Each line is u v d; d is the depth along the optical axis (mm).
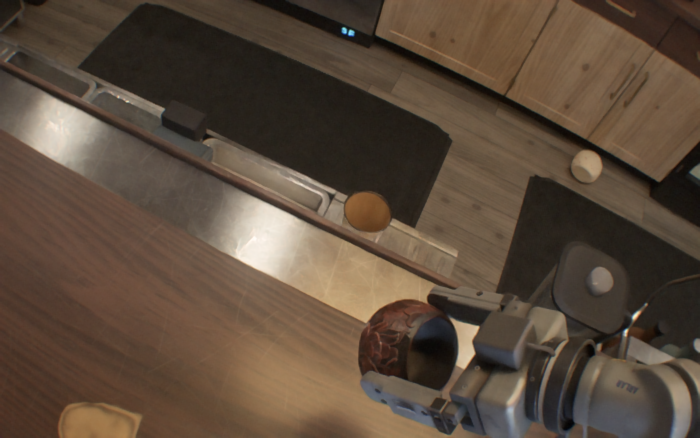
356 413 706
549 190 2307
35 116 859
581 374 363
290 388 707
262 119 2221
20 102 867
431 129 2344
